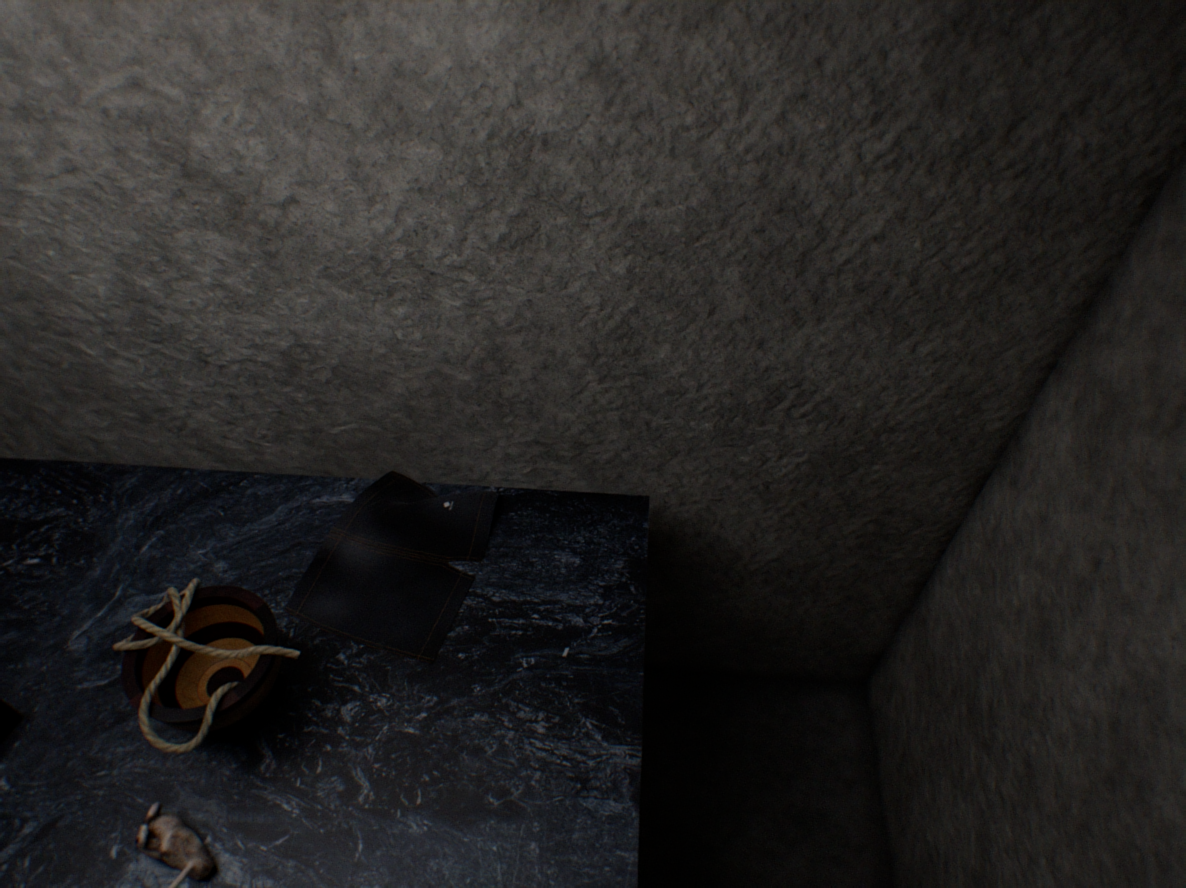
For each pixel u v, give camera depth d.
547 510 1.344
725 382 1.228
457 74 0.907
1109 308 1.027
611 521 1.332
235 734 1.076
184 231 1.100
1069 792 1.038
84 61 0.931
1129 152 0.909
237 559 1.272
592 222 1.037
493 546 1.296
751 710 1.880
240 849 0.999
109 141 1.006
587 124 0.939
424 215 1.050
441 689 1.139
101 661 1.157
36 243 1.136
